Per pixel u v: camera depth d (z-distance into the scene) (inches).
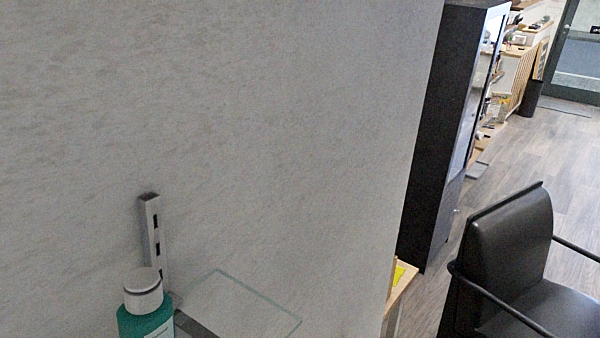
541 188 95.61
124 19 15.50
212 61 19.36
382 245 48.09
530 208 90.65
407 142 44.31
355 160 35.23
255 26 20.92
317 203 32.02
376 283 50.55
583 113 254.23
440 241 127.26
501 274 85.51
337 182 33.73
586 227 150.01
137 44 16.18
